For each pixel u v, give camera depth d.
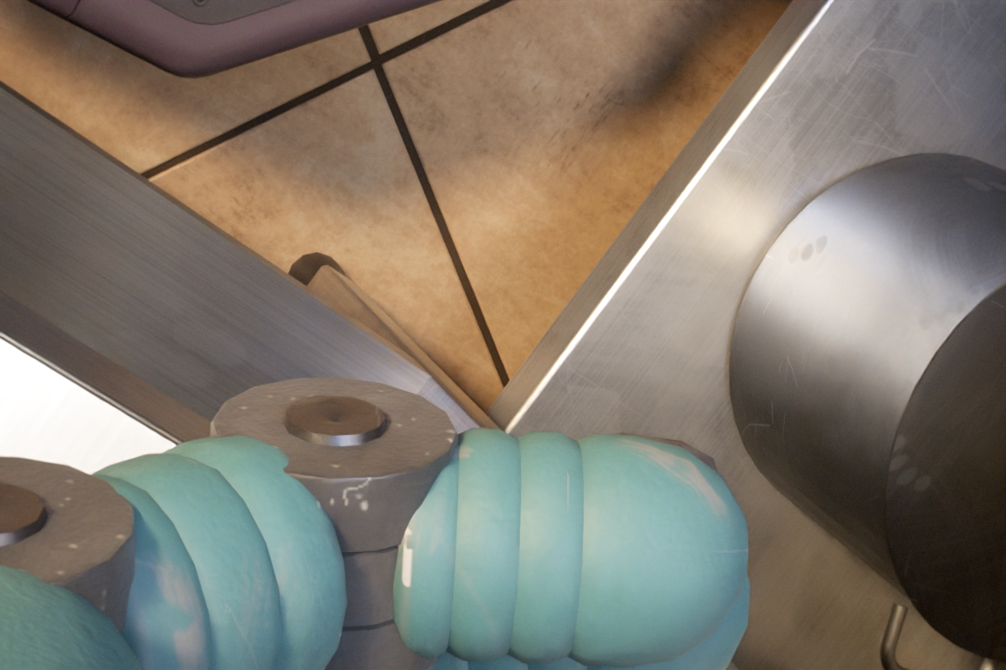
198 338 1.205
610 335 1.340
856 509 1.249
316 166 1.456
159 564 0.102
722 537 0.114
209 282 1.196
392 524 0.111
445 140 1.484
